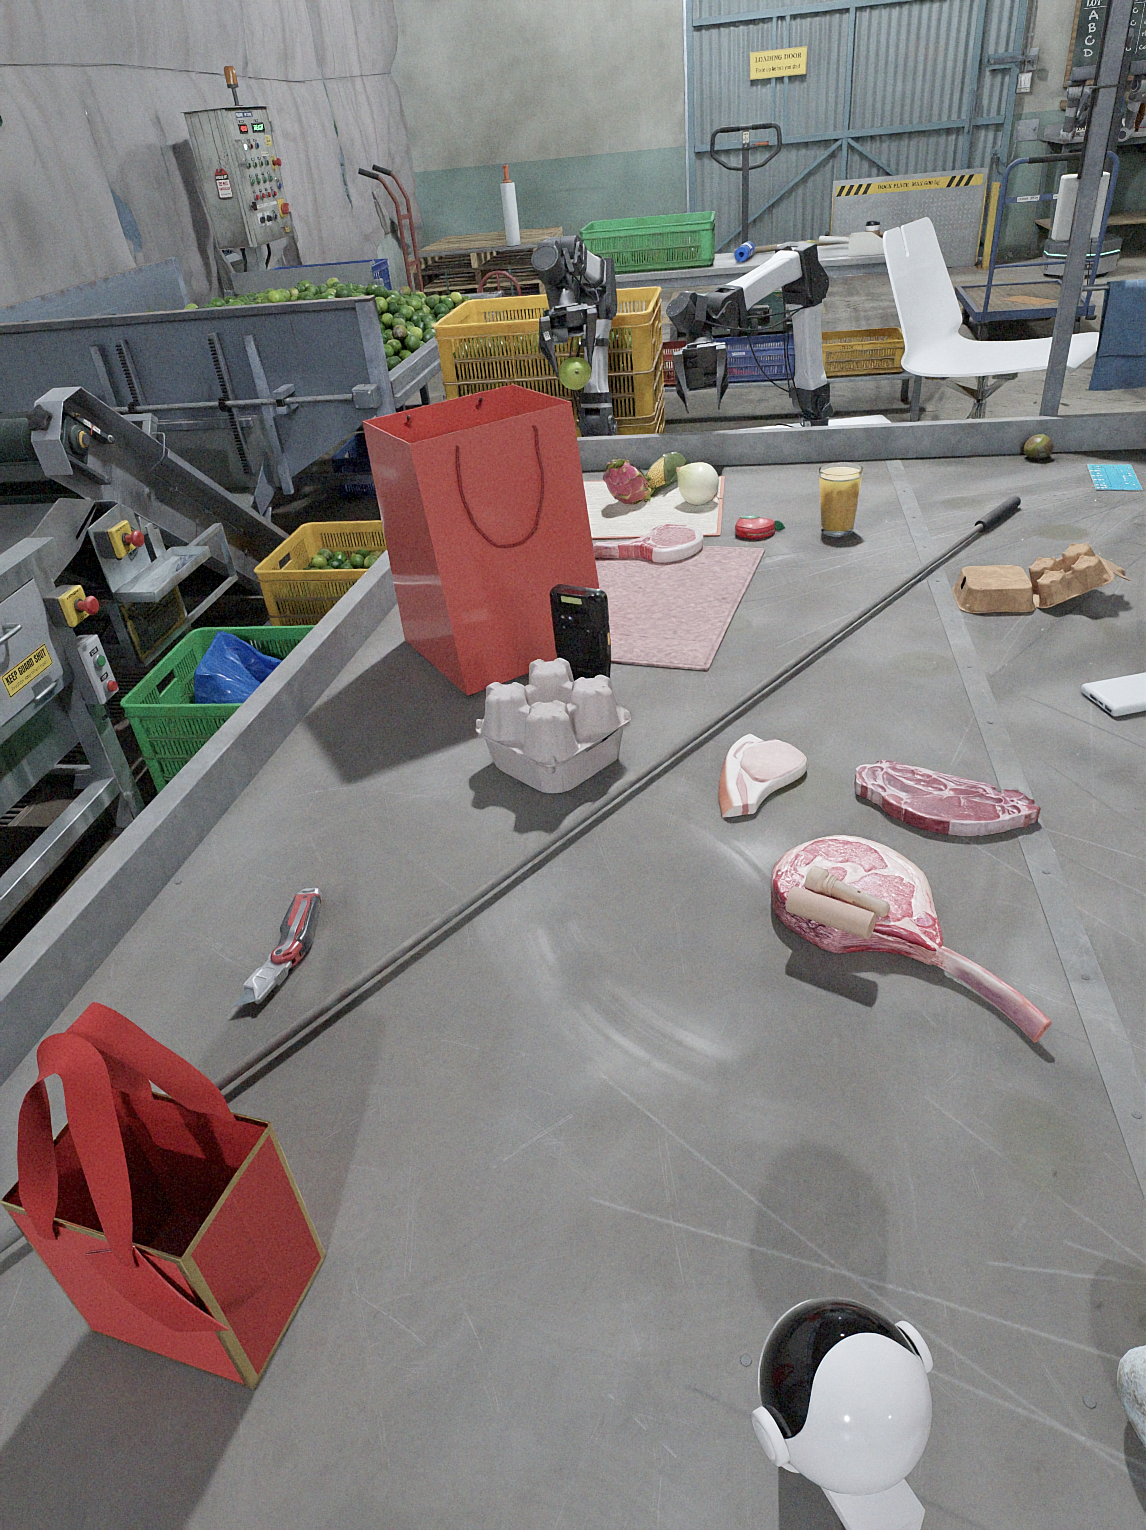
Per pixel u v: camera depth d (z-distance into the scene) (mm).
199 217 5241
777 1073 828
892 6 7488
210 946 1021
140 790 2592
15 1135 844
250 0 5861
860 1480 483
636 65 7973
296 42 6481
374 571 1659
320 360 3093
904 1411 486
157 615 2525
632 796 1175
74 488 2327
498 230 8810
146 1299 600
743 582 1645
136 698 2407
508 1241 725
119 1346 687
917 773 1131
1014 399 4865
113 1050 573
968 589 1488
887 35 7578
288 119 6401
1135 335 1941
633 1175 761
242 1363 637
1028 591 1466
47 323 3124
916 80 7718
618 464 1939
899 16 7507
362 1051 887
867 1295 671
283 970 962
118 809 2400
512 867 1054
